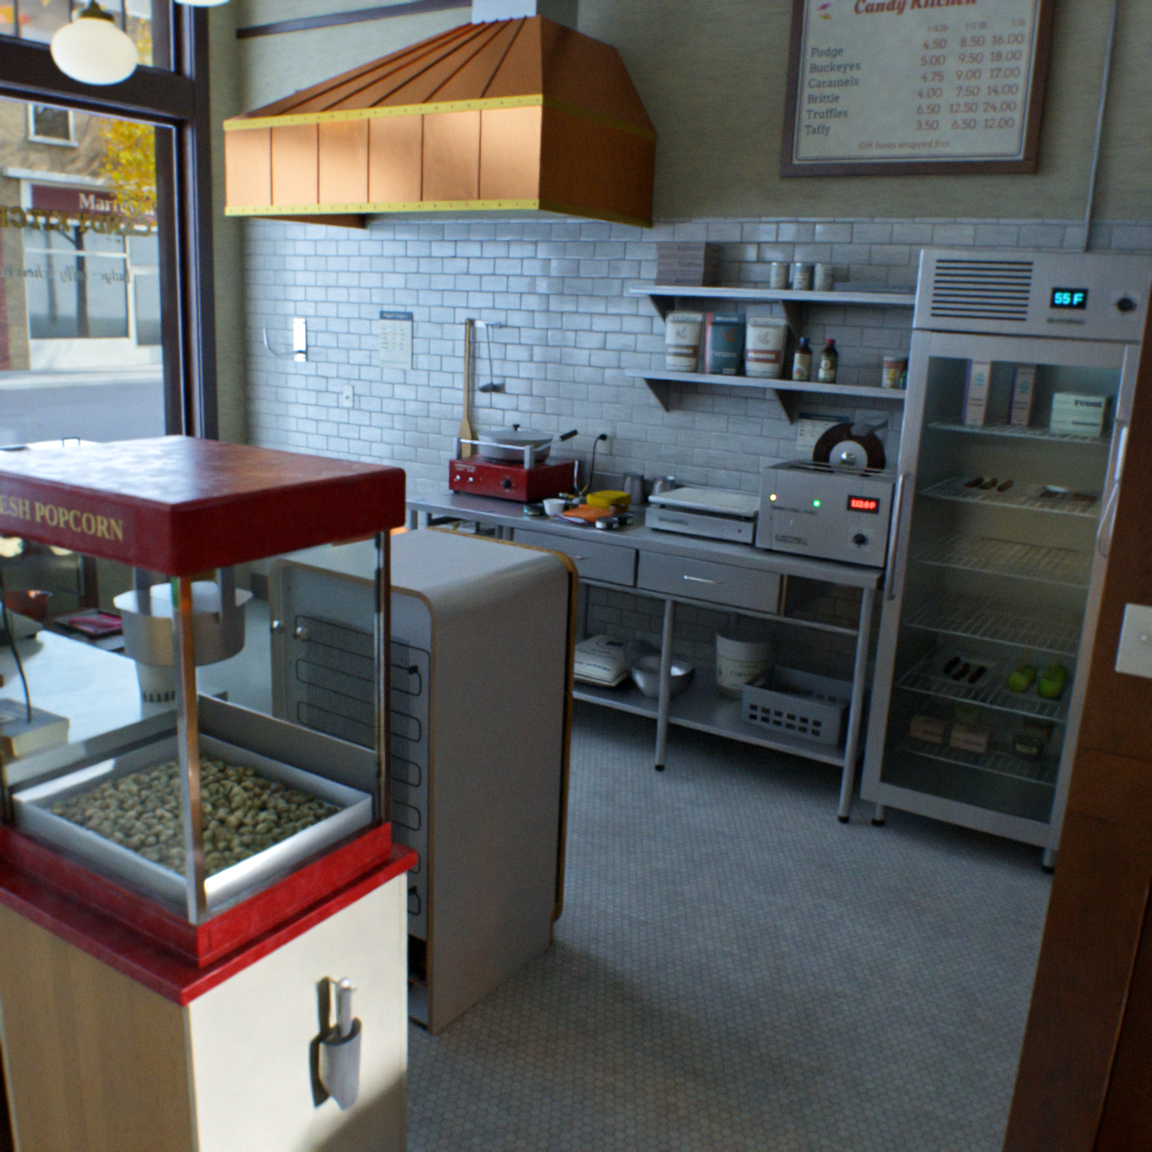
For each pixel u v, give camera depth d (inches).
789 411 170.01
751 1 163.13
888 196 157.91
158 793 73.99
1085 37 140.44
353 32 204.07
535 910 114.12
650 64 173.70
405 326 209.92
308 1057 70.22
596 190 162.81
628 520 166.12
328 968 70.54
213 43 214.90
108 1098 67.69
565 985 111.34
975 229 152.46
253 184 178.98
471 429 206.27
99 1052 67.15
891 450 164.71
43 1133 73.61
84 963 66.01
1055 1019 75.61
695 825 147.52
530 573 104.01
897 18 150.98
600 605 198.06
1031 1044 76.87
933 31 148.80
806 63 158.93
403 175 162.25
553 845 114.87
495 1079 97.13
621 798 154.79
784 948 119.40
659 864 136.71
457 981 104.40
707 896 129.60
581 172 158.61
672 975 113.76
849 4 154.07
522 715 105.83
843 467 152.45
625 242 182.06
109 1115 68.05
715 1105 94.93
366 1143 77.27
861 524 143.52
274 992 66.46
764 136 166.04
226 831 69.66
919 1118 94.01
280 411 232.67
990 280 125.58
